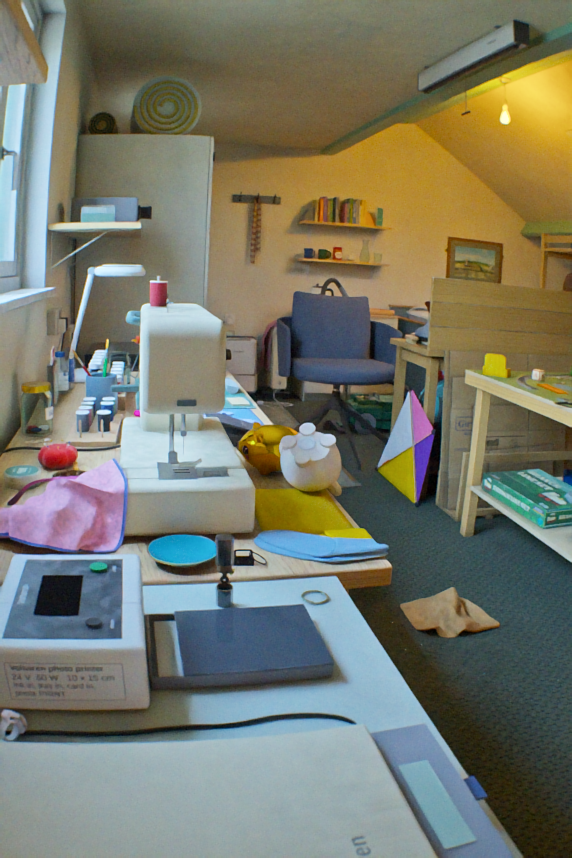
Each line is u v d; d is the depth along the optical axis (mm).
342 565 790
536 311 3082
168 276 2902
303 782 366
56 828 304
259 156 5300
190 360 798
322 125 4401
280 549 822
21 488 981
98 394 1462
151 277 2886
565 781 1253
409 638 1942
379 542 2680
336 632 635
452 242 5856
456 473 3014
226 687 535
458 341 3025
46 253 2002
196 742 400
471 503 2713
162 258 2875
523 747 1397
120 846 298
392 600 2188
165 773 366
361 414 4408
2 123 1466
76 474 1025
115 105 3792
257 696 525
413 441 3221
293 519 929
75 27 2049
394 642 1919
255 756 390
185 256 2896
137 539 835
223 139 5051
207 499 833
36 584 554
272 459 1096
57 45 1790
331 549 818
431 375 3067
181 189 2814
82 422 1287
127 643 477
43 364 2036
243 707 508
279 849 308
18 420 1593
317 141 5018
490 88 4029
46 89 1825
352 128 4437
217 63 2965
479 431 2636
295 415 4932
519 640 1910
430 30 2309
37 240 1953
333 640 620
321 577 772
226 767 377
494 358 2504
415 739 425
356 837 317
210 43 2643
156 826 319
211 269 5461
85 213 2023
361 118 4096
